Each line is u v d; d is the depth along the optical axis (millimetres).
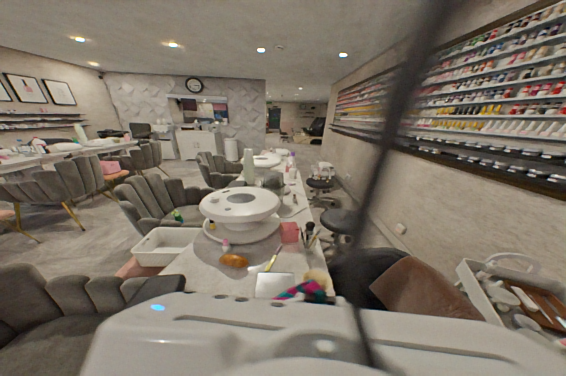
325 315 105
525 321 586
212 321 96
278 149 2559
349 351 65
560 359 75
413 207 1558
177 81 4082
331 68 2962
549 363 73
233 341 69
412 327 96
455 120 1212
